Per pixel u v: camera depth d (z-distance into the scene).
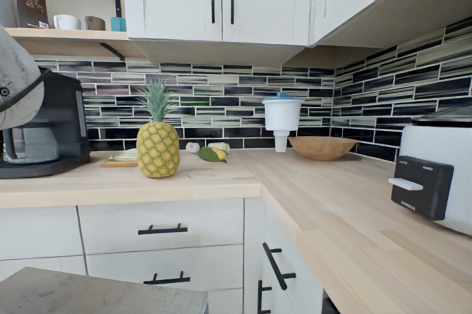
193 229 0.580
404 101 0.749
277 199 0.443
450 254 0.259
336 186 0.527
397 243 0.284
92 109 1.027
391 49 0.794
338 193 0.477
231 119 1.125
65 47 0.866
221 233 0.593
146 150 0.554
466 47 0.560
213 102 1.096
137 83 1.032
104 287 0.347
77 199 0.496
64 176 0.616
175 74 1.047
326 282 0.249
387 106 0.820
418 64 0.693
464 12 0.528
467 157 0.271
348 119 1.052
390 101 0.806
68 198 0.493
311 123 1.188
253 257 0.622
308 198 0.448
